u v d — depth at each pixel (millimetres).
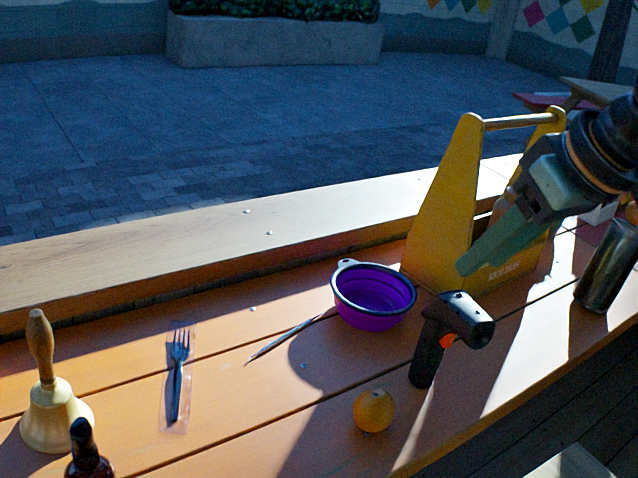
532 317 897
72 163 3234
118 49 5511
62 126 3708
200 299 804
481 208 1177
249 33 5634
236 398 652
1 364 621
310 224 946
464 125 791
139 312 755
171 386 649
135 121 3978
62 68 4919
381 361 751
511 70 8340
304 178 3549
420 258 912
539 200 407
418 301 888
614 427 2005
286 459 586
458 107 5733
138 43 5612
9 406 571
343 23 6283
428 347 680
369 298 870
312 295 858
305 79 5695
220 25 5394
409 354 772
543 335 857
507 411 730
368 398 621
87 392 615
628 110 351
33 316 482
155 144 3665
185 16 5252
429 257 896
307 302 841
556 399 2112
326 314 823
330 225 954
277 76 5636
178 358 686
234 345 732
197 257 807
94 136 3632
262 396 662
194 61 5420
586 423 2010
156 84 4831
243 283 856
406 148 4344
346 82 5847
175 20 5343
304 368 716
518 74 8156
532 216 424
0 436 534
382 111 5123
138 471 538
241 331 759
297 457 591
